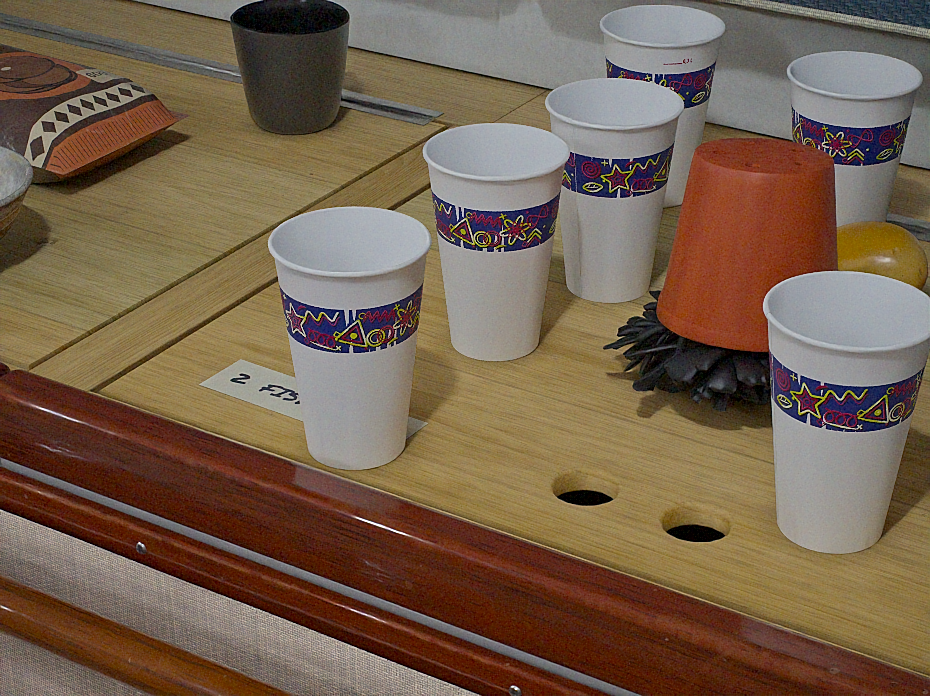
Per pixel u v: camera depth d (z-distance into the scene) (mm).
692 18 1287
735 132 1413
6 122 1313
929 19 1237
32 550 1043
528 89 1493
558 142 1084
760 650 821
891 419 890
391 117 1440
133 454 983
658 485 985
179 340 1133
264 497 943
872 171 1174
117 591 1018
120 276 1201
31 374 1037
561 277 1200
